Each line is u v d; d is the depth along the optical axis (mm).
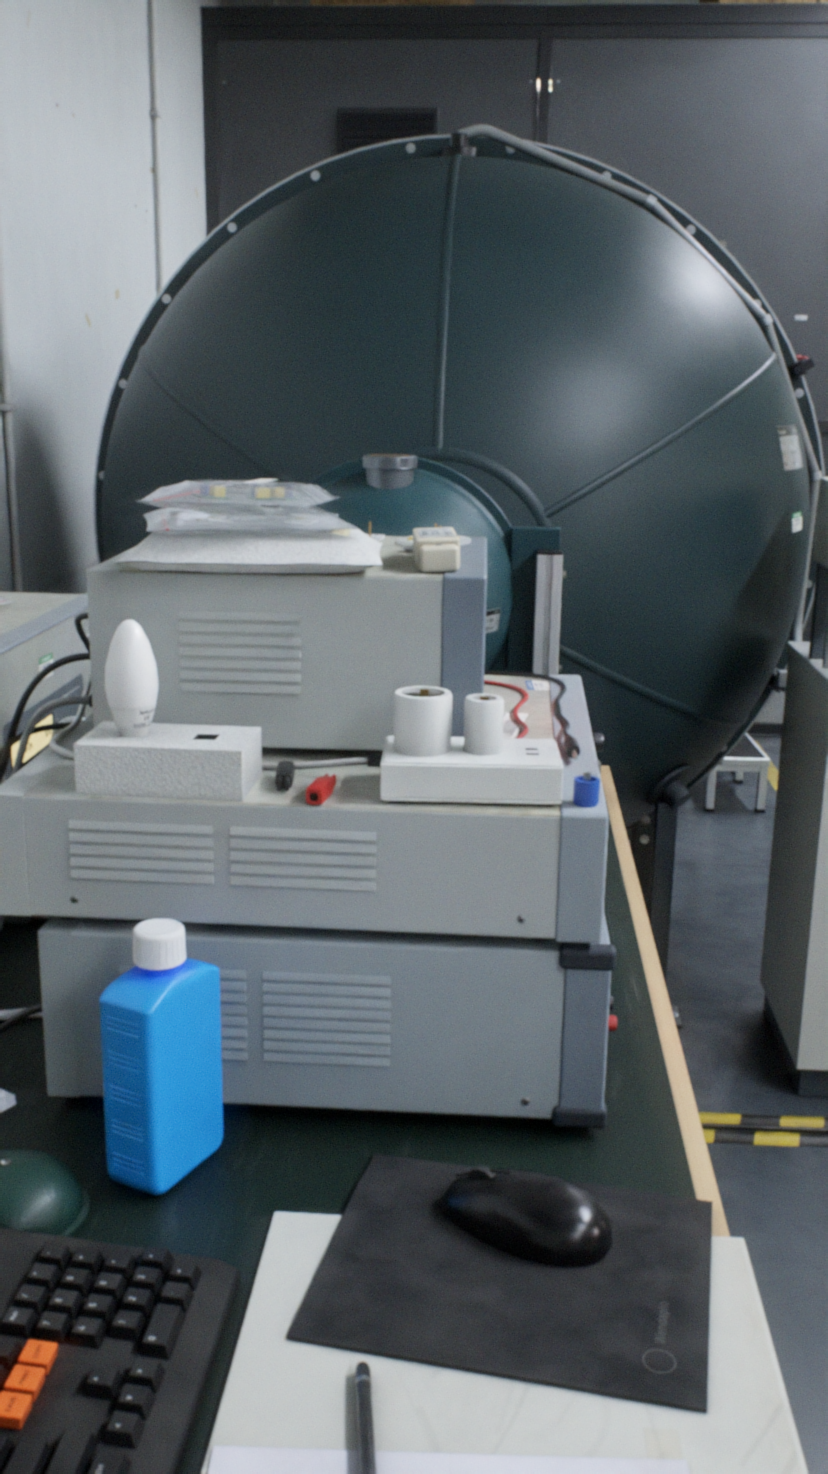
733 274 2776
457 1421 695
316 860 920
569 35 4449
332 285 2326
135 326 3852
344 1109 997
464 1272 806
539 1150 947
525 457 2221
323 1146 949
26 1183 843
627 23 4424
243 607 988
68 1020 970
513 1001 943
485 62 4494
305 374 2284
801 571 2674
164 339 2561
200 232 4615
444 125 4552
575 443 2237
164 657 1001
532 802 910
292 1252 827
